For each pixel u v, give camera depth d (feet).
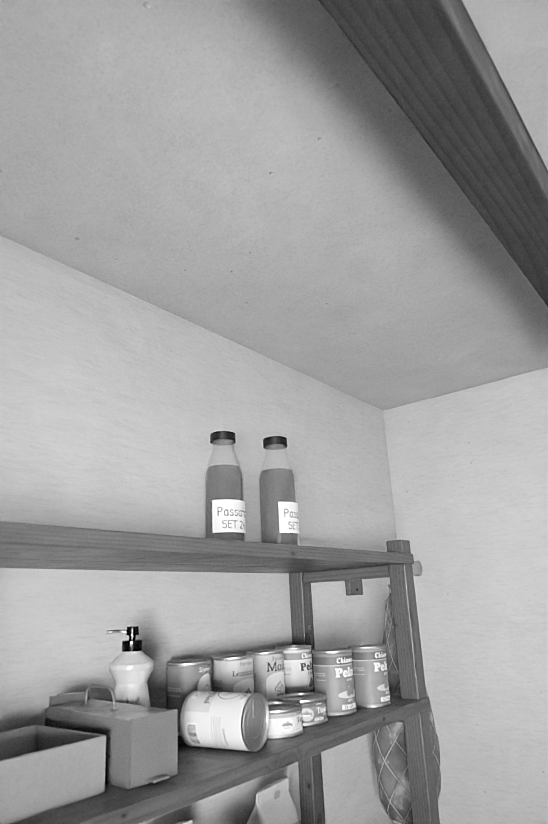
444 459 6.125
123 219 3.213
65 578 3.117
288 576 4.635
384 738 4.435
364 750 4.894
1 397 3.073
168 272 3.750
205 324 4.471
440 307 4.369
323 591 4.961
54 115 2.503
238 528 3.246
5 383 3.109
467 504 5.856
